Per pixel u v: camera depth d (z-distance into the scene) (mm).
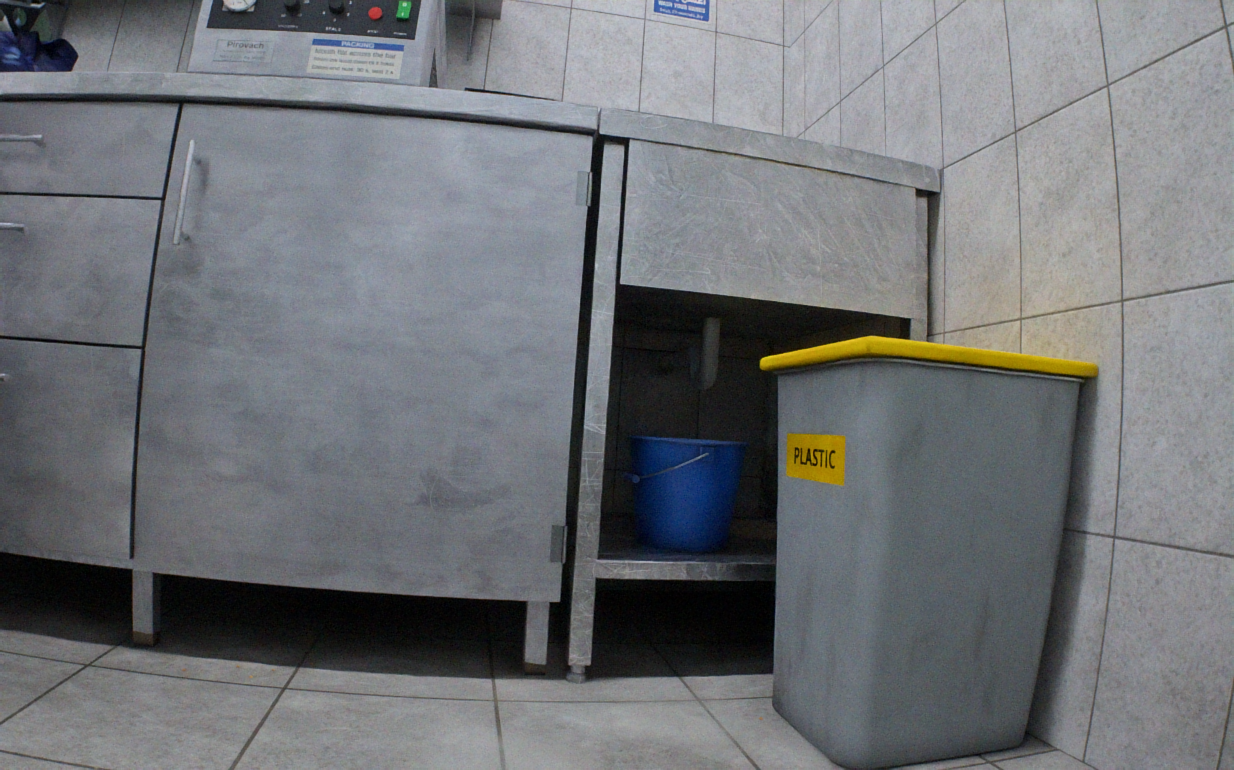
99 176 983
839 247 1198
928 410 820
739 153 1164
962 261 1175
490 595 1078
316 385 1041
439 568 1065
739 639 1406
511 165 1109
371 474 1052
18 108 955
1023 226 1023
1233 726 597
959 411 828
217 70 1042
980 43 1120
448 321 1082
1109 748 759
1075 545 876
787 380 1038
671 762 836
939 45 1242
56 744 651
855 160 1206
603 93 1843
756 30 1936
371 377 1057
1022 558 850
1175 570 712
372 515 1050
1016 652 851
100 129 984
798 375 1002
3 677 779
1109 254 851
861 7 1542
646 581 1814
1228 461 657
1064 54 923
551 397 1107
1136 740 721
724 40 1915
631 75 1860
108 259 984
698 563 1147
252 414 1021
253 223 1030
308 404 1038
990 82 1098
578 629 1106
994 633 843
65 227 970
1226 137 663
